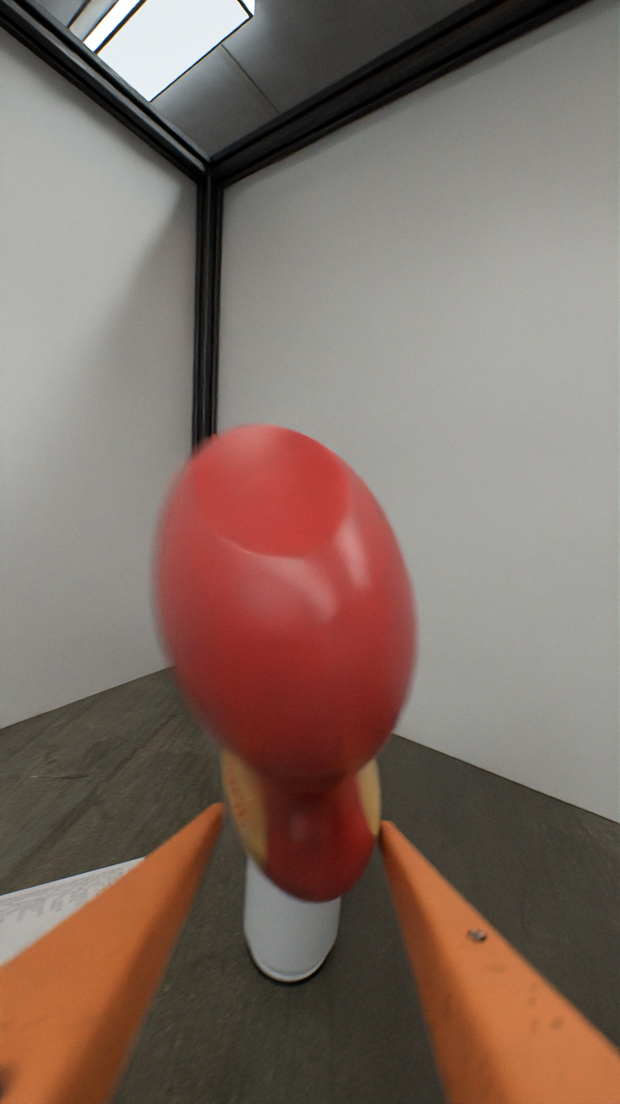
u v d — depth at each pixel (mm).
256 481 79
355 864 118
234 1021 239
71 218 498
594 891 333
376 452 527
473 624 475
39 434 499
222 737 67
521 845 375
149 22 1749
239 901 309
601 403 391
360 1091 213
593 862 361
